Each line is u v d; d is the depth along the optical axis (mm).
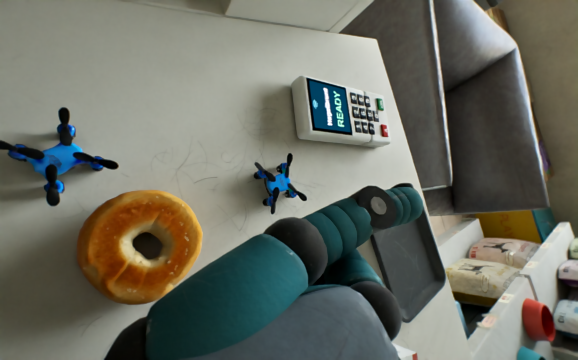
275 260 68
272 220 298
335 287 72
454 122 1091
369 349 61
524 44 1996
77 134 216
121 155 230
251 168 296
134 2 261
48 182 189
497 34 989
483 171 1027
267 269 66
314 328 59
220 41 303
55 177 187
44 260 193
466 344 456
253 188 293
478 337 876
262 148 308
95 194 215
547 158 1929
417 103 680
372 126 380
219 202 269
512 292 1062
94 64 232
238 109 300
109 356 55
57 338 189
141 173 236
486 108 1023
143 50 256
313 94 330
